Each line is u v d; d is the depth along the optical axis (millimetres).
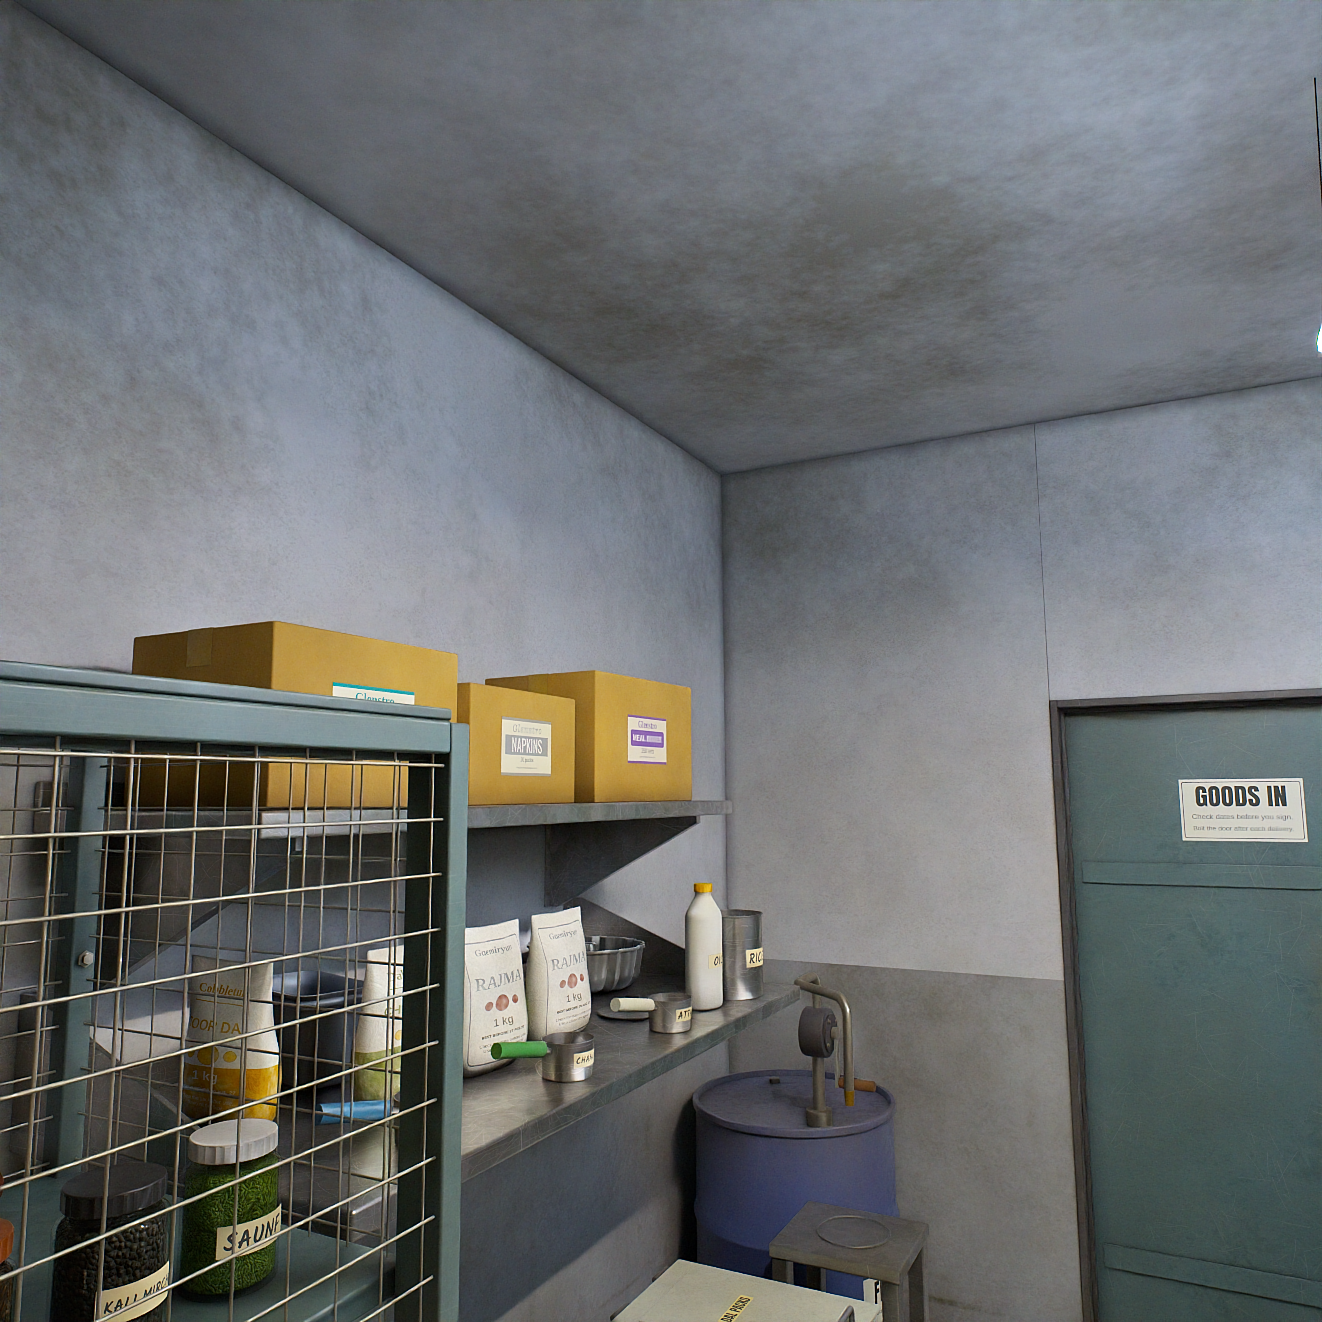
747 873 3315
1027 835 2931
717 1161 2665
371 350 1996
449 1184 898
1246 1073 2687
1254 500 2758
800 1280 2523
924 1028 3003
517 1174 2243
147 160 1575
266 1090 1262
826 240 2030
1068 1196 2778
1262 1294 2611
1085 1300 2726
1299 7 1434
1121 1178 2794
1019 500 3046
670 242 2033
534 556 2460
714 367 2633
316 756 828
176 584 1573
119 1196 764
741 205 1907
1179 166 1798
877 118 1663
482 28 1462
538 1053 1466
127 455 1513
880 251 2073
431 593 2111
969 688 3053
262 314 1758
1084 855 2927
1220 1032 2725
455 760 943
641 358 2575
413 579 2064
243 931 1642
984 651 3044
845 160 1773
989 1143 2886
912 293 2249
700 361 2595
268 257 1778
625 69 1546
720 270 2144
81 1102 1161
